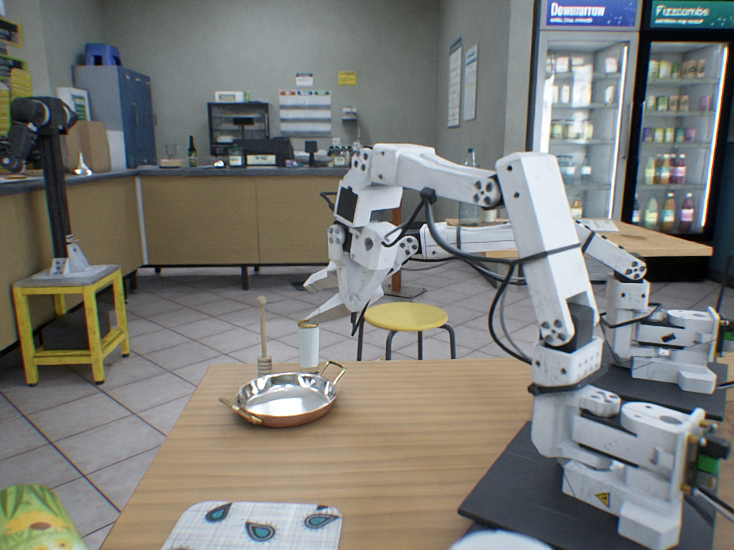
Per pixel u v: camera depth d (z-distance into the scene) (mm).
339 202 534
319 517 470
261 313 744
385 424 630
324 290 4118
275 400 685
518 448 489
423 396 700
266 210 3931
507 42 3807
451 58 5707
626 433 394
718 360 816
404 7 6461
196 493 506
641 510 383
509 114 3874
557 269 406
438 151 6664
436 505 489
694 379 598
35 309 2583
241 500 496
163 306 3714
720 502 397
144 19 6335
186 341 3056
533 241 406
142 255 3950
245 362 2762
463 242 631
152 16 6332
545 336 412
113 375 2607
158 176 3837
